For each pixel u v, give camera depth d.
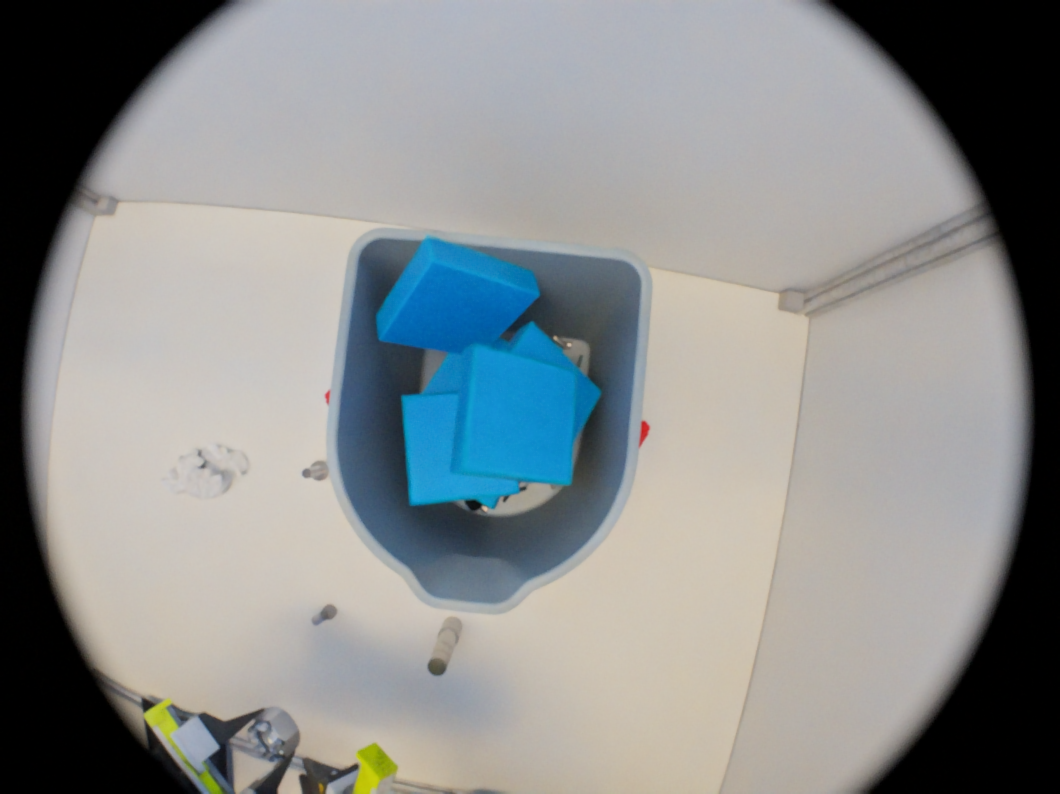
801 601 0.585
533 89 0.353
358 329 0.439
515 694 0.661
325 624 0.665
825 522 0.570
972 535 0.343
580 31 0.285
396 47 0.322
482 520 0.635
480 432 0.411
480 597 0.417
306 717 0.659
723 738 0.659
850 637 0.476
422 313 0.431
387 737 0.658
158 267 0.684
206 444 0.674
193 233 0.686
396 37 0.312
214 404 0.676
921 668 0.362
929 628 0.368
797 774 0.492
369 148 0.478
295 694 0.660
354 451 0.451
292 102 0.404
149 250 0.685
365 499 0.443
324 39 0.317
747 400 0.678
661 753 0.658
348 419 0.437
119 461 0.673
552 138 0.417
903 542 0.430
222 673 0.661
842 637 0.490
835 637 0.502
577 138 0.410
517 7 0.272
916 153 0.311
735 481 0.673
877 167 0.348
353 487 0.430
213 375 0.678
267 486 0.672
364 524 0.414
